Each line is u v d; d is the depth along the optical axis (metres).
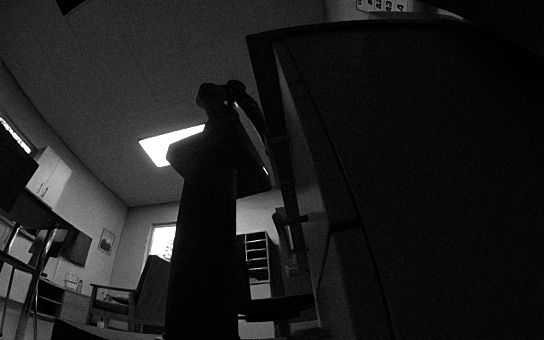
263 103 0.413
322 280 0.179
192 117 2.628
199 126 2.696
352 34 0.290
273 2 1.720
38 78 1.788
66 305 1.694
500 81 0.159
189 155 0.666
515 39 0.120
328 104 0.172
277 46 0.298
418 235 0.088
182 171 0.719
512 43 0.242
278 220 0.253
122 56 1.907
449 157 0.113
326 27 0.308
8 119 1.635
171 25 1.774
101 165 3.102
